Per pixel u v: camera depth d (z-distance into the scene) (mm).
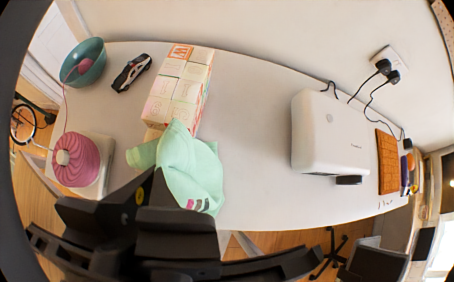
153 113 168
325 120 259
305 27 258
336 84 408
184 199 156
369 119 403
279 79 361
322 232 1068
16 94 345
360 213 322
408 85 250
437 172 454
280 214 287
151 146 174
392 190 356
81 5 171
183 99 177
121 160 259
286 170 310
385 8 111
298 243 1017
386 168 362
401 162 417
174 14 269
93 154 194
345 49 272
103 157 227
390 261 302
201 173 197
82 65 234
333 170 246
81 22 216
